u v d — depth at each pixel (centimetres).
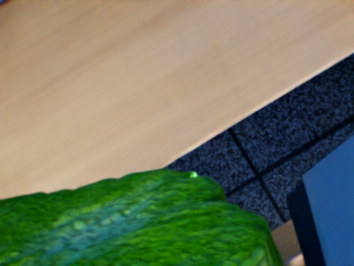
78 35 58.3
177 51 59.4
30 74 58.1
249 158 119.3
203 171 118.4
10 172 58.7
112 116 59.3
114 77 59.0
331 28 60.8
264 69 60.5
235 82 60.3
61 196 6.5
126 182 6.6
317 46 60.8
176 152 60.3
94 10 58.2
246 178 119.4
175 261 5.3
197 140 60.4
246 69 60.3
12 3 57.3
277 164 120.0
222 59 60.0
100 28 58.4
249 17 59.9
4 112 58.2
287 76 60.8
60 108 58.7
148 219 5.9
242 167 119.1
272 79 60.7
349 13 60.9
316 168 6.2
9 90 58.0
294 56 60.7
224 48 59.9
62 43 58.2
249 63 60.3
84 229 6.0
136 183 6.6
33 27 57.7
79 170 59.4
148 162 60.1
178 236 5.6
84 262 5.4
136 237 5.7
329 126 120.2
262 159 119.4
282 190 120.4
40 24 57.8
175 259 5.3
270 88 60.7
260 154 119.3
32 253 5.6
